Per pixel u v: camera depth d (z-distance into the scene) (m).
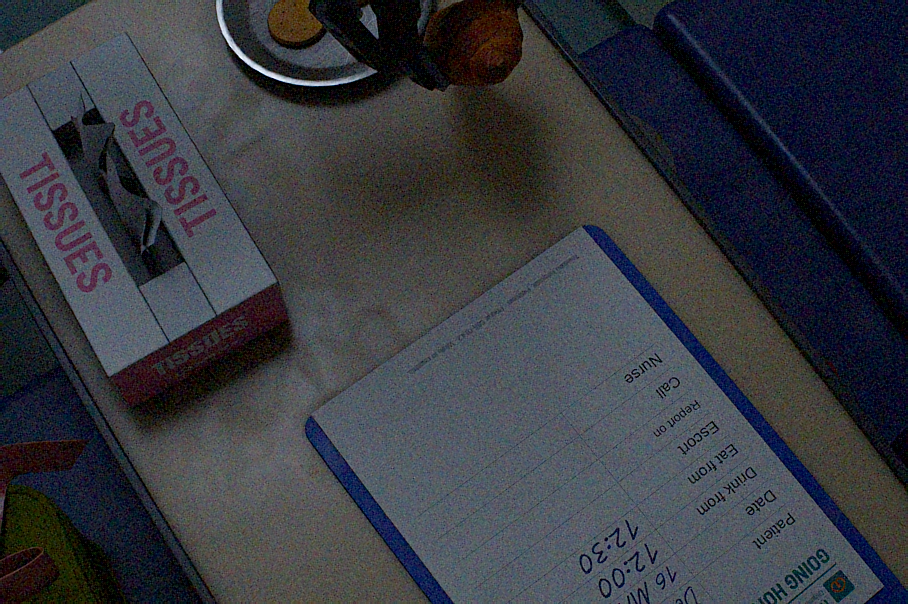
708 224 0.920
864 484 0.859
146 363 0.840
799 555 0.839
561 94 0.964
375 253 0.921
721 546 0.842
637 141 0.944
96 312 0.843
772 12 1.200
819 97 1.168
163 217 0.866
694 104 1.166
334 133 0.954
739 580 0.834
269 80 0.971
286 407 0.883
